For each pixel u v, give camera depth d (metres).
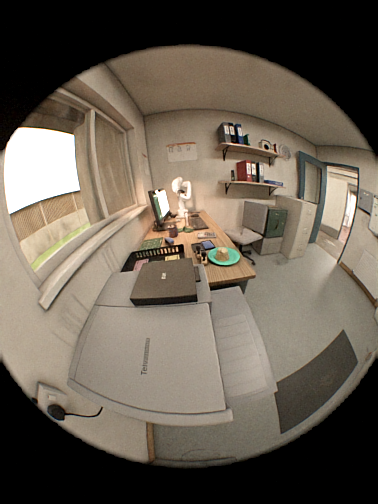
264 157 1.257
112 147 1.082
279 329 0.798
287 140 0.956
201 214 1.564
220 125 0.919
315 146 0.789
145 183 1.216
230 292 0.494
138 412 0.066
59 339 0.158
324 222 2.285
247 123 0.926
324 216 2.217
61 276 0.227
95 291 0.406
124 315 0.253
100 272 0.463
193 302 0.276
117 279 0.376
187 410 0.078
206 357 0.164
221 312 0.418
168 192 1.613
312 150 0.889
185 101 0.641
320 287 0.985
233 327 0.293
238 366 0.195
